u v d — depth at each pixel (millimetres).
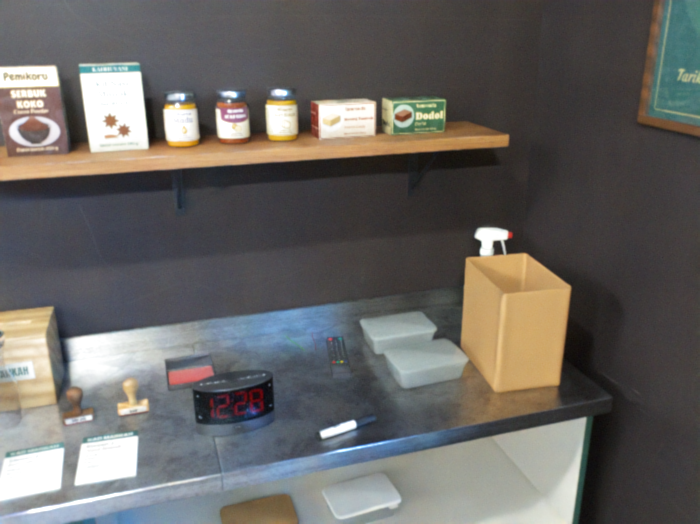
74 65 1464
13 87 1325
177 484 1239
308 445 1342
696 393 1393
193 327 1732
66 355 1655
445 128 1676
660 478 1523
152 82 1523
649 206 1462
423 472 1876
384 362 1656
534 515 1715
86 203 1566
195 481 1248
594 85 1591
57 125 1369
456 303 1955
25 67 1319
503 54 1759
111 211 1590
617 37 1499
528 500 1768
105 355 1685
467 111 1782
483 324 1564
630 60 1469
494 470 1883
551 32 1727
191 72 1541
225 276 1729
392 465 1905
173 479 1246
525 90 1813
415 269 1894
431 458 1934
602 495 1737
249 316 1769
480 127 1689
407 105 1574
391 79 1690
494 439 2016
